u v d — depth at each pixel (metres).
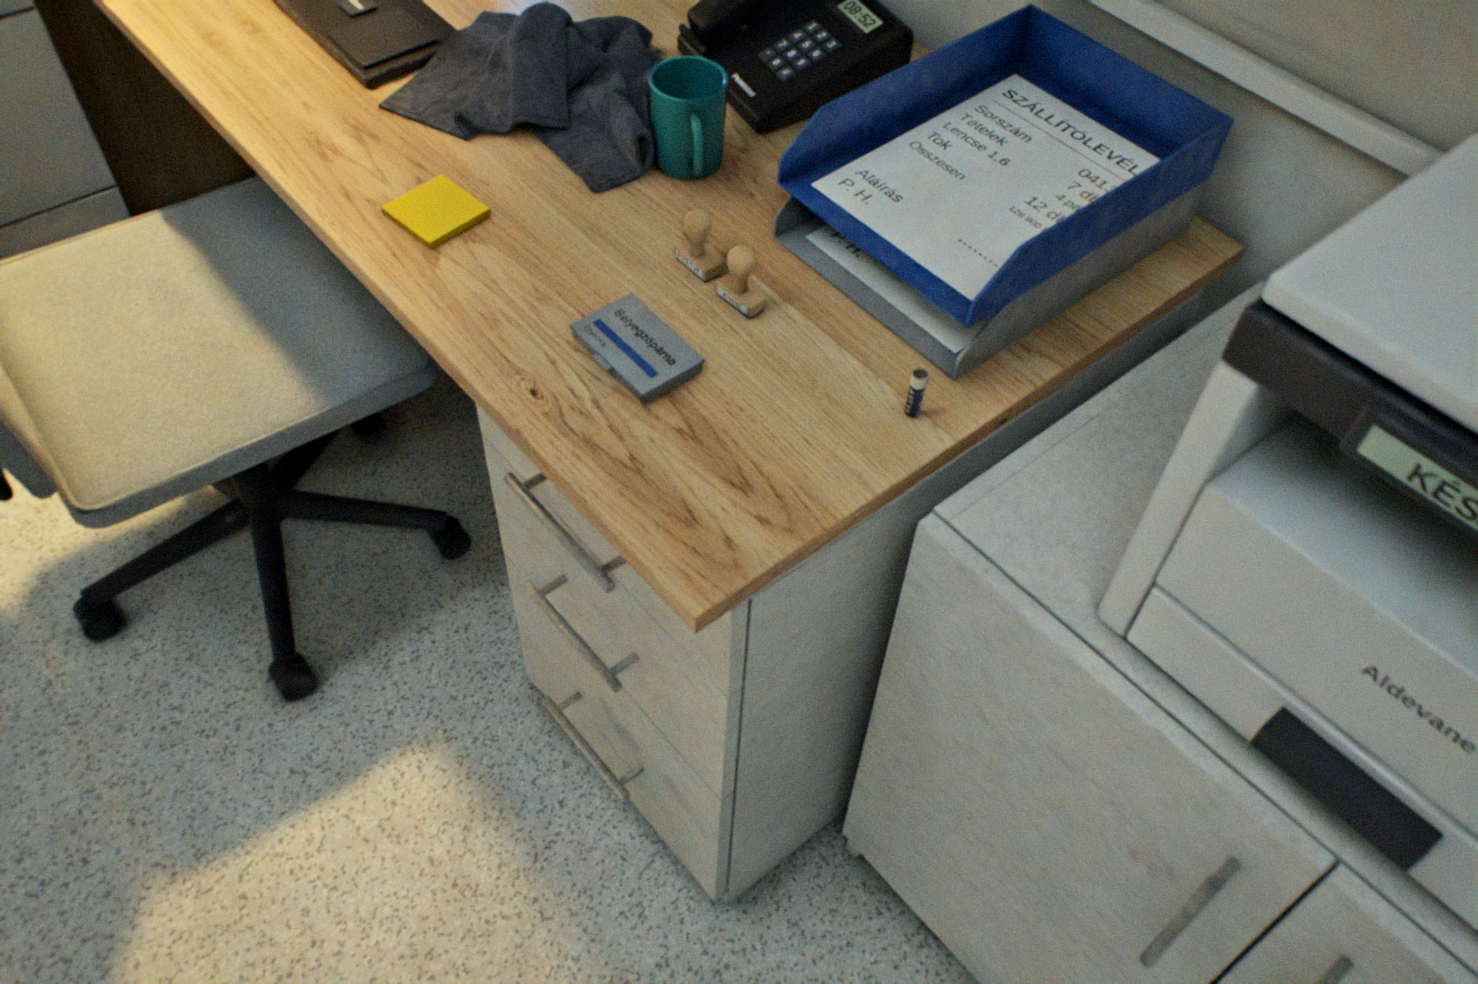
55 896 1.554
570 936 1.541
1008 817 1.188
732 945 1.541
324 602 1.834
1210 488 0.825
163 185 2.340
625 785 1.593
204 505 1.937
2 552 1.869
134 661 1.761
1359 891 0.865
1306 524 0.806
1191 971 1.069
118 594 1.755
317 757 1.679
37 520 1.907
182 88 1.375
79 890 1.559
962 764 1.208
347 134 1.321
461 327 1.148
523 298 1.176
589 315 1.142
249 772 1.662
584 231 1.240
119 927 1.532
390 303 1.174
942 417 1.100
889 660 1.220
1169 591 0.907
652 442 1.069
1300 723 0.861
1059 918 1.209
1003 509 1.063
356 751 1.686
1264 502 0.816
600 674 1.269
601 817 1.639
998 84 1.302
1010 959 1.344
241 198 1.676
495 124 1.328
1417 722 0.789
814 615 1.146
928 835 1.352
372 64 1.373
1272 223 1.236
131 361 1.481
